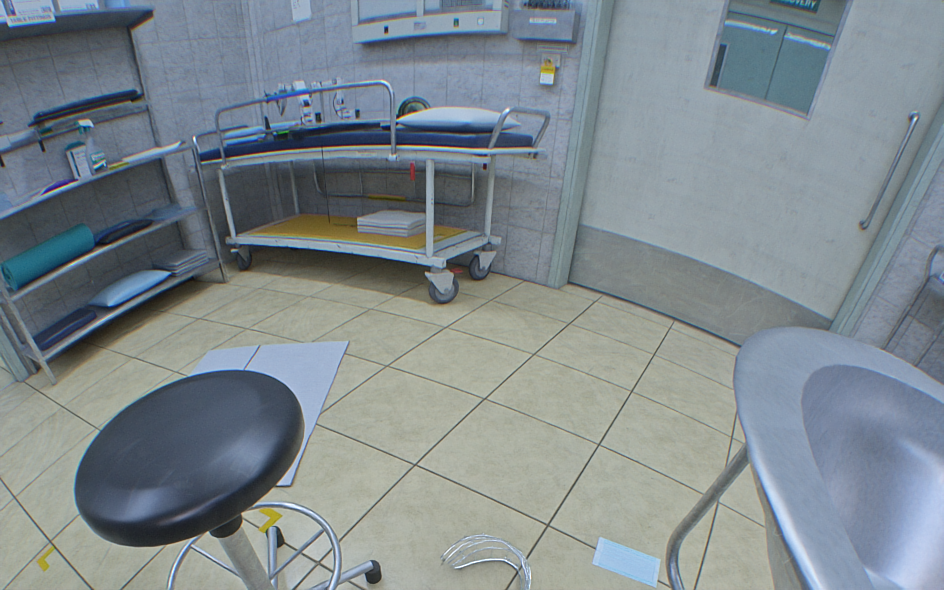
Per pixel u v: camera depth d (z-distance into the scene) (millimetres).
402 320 1808
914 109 669
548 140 1492
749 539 1161
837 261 1299
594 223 1840
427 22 1141
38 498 1211
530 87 1309
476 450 1311
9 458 1348
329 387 1485
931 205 815
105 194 1511
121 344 1824
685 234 1641
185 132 1608
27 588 1012
